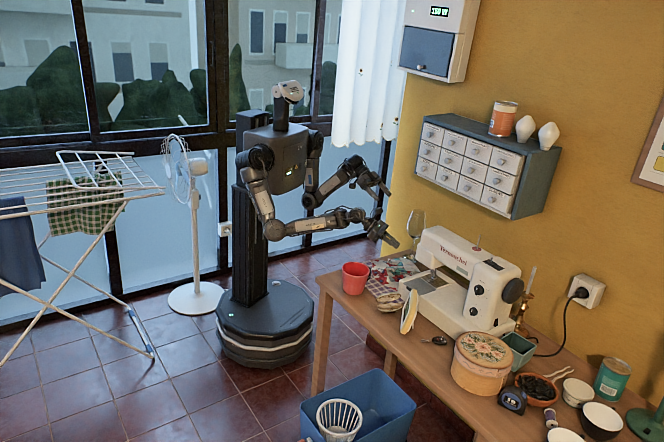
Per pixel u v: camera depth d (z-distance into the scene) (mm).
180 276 3140
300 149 2181
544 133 1519
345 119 3185
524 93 1676
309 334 2644
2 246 2016
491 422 1354
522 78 1672
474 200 1733
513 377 1522
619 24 1402
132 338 2649
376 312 1764
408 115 2152
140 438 2098
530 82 1651
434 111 2023
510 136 1678
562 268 1681
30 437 2069
